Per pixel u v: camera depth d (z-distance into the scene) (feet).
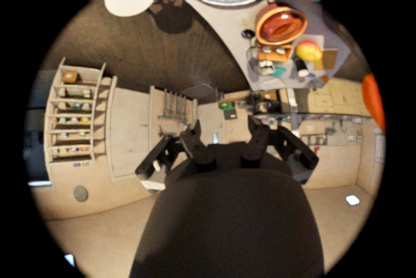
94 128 4.322
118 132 5.744
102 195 4.350
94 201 3.756
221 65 5.699
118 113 5.666
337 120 4.360
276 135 0.312
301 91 4.973
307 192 5.630
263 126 0.330
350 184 3.034
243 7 0.567
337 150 4.488
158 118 8.433
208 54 4.662
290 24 0.451
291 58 1.327
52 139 1.792
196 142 0.280
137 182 6.730
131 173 6.417
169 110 9.205
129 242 2.666
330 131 4.742
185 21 2.399
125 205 5.557
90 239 1.595
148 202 6.580
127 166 6.213
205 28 2.845
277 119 7.628
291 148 0.241
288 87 2.616
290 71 1.778
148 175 0.243
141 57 4.123
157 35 2.908
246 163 0.191
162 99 8.721
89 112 3.941
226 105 8.665
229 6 0.590
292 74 1.871
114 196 5.060
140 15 1.586
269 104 6.475
